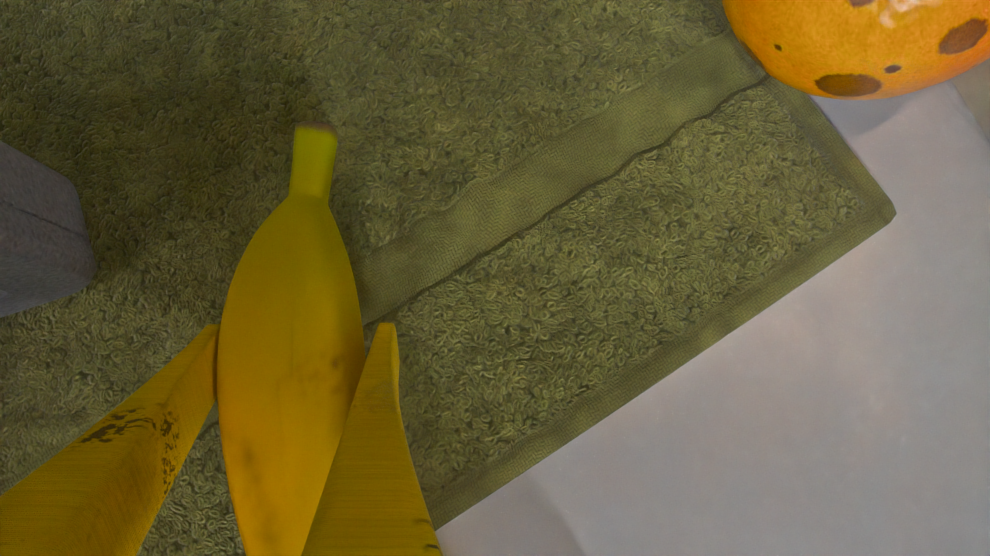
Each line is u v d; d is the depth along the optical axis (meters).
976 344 0.191
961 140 0.201
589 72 0.198
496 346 0.185
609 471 0.184
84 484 0.119
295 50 0.198
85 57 0.197
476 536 0.181
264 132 0.194
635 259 0.189
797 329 0.191
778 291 0.188
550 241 0.190
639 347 0.185
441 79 0.197
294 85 0.196
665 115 0.196
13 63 0.197
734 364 0.189
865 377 0.189
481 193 0.192
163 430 0.139
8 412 0.180
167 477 0.140
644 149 0.194
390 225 0.190
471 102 0.196
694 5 0.202
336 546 0.106
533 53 0.199
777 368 0.189
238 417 0.150
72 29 0.198
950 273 0.194
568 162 0.194
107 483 0.121
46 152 0.192
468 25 0.200
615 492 0.183
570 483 0.183
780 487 0.184
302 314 0.156
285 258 0.161
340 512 0.112
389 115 0.195
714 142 0.195
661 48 0.200
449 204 0.191
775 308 0.192
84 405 0.181
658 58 0.199
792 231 0.191
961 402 0.188
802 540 0.181
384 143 0.194
